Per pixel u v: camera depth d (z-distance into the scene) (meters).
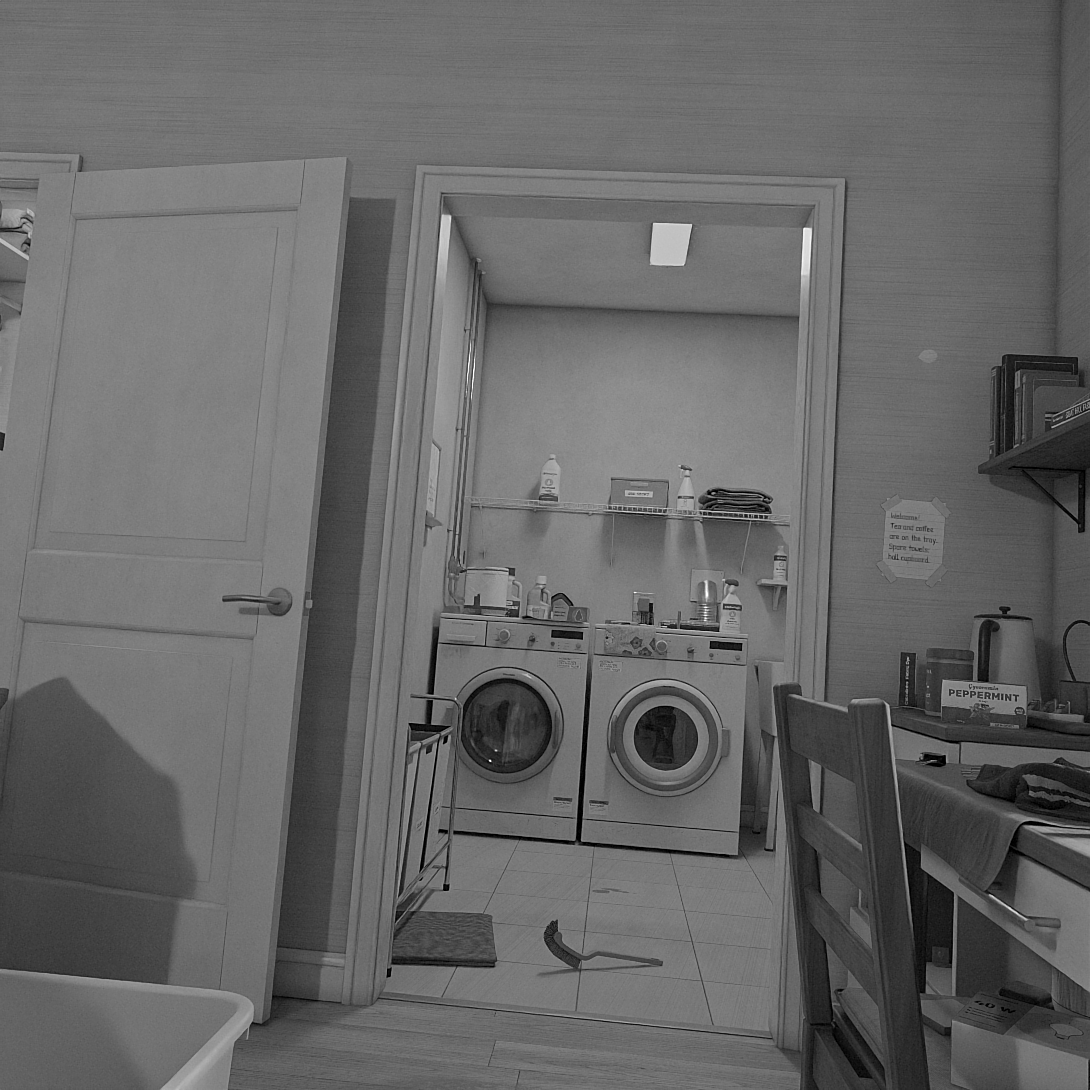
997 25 2.357
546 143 2.409
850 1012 1.147
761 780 4.641
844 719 0.954
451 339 4.242
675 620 4.362
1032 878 0.892
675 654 4.119
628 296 4.923
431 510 4.002
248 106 2.480
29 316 2.400
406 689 2.345
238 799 2.111
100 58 2.527
